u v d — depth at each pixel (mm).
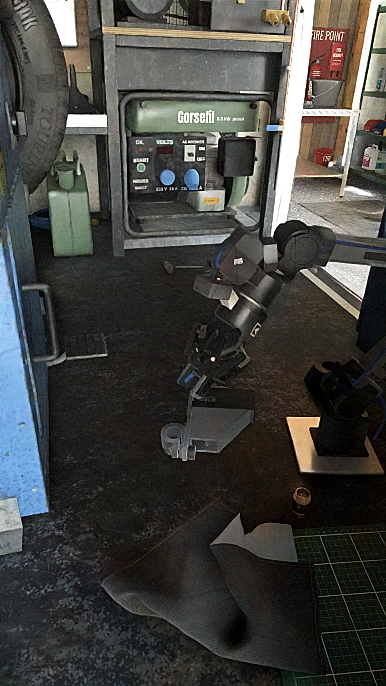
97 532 771
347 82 6182
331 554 745
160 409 1048
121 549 746
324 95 4781
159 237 1911
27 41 929
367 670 603
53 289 1572
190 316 1434
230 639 621
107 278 1664
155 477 876
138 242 1927
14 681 584
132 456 921
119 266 1764
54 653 613
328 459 917
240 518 803
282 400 1089
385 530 787
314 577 706
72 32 1833
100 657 610
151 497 836
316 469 893
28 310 733
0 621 645
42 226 2114
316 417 1025
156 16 1606
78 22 1884
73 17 1811
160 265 1784
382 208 4747
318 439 945
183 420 1018
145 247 1946
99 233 2090
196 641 631
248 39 1582
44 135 1017
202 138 1791
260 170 2487
